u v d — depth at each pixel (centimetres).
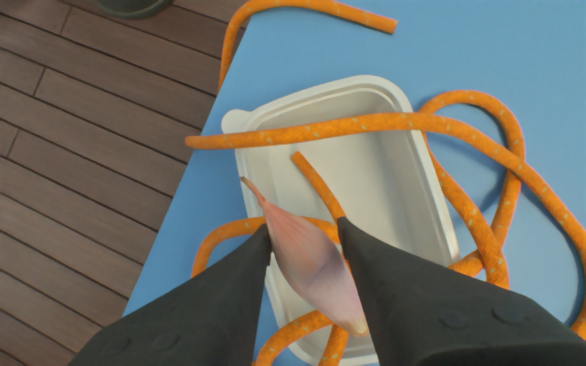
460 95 23.0
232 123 20.0
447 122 17.5
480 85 23.9
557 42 23.3
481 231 16.2
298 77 26.1
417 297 5.8
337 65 25.7
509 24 23.9
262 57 26.7
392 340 5.5
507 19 24.0
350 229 10.8
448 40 24.5
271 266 18.8
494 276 15.8
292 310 19.5
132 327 5.8
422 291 6.0
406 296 5.9
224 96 27.0
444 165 23.9
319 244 11.4
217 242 20.3
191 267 26.3
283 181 25.6
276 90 26.3
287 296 19.5
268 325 25.0
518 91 23.5
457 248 17.5
